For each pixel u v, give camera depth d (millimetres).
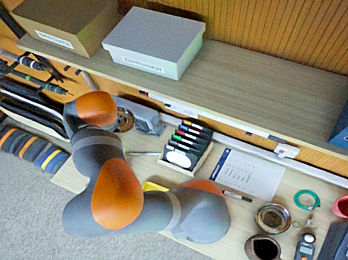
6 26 1424
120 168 726
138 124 1531
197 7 769
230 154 1504
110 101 922
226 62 797
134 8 796
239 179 1441
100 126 971
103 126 989
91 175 726
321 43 703
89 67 827
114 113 941
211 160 1498
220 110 730
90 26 767
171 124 1612
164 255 2124
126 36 751
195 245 1319
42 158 2494
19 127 2725
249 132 1150
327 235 1293
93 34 801
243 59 798
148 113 1445
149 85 782
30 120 2400
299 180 1416
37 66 1383
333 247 1241
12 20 1332
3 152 2617
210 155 1511
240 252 1292
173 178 1471
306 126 692
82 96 928
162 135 1586
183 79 783
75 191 1480
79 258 2160
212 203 975
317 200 1363
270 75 767
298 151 1232
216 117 1154
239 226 1342
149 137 1586
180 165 1453
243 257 1282
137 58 758
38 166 2527
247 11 710
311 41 710
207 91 759
